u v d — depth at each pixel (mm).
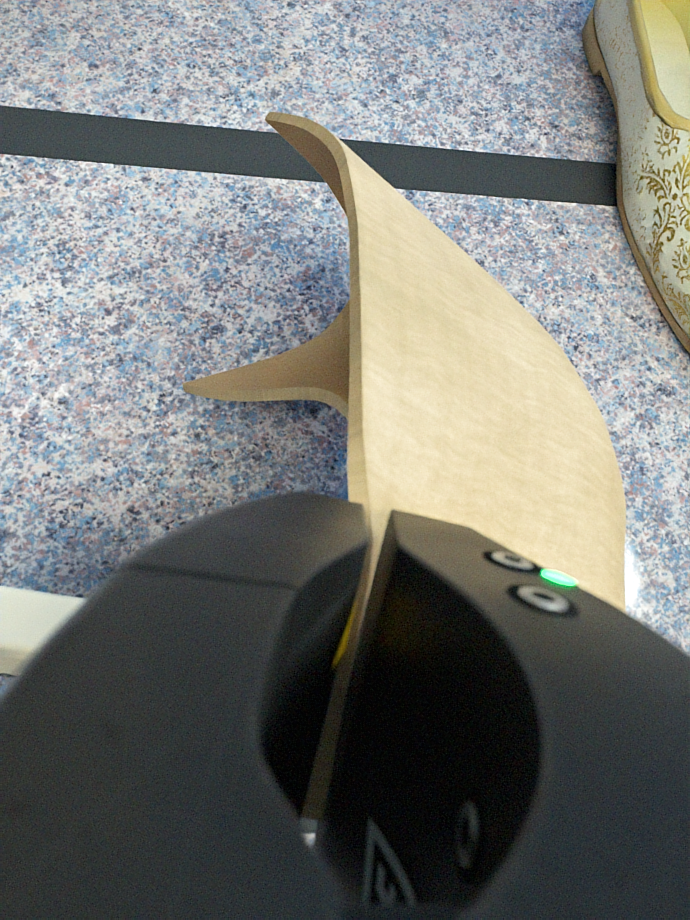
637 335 353
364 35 387
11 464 288
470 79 389
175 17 372
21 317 309
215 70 365
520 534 159
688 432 340
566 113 391
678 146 333
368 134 367
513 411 169
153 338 314
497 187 368
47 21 359
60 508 286
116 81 354
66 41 357
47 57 353
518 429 168
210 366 314
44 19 359
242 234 338
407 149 367
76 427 297
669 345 353
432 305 166
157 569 58
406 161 365
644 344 352
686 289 336
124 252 326
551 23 411
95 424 299
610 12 368
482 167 371
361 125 368
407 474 135
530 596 71
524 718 53
